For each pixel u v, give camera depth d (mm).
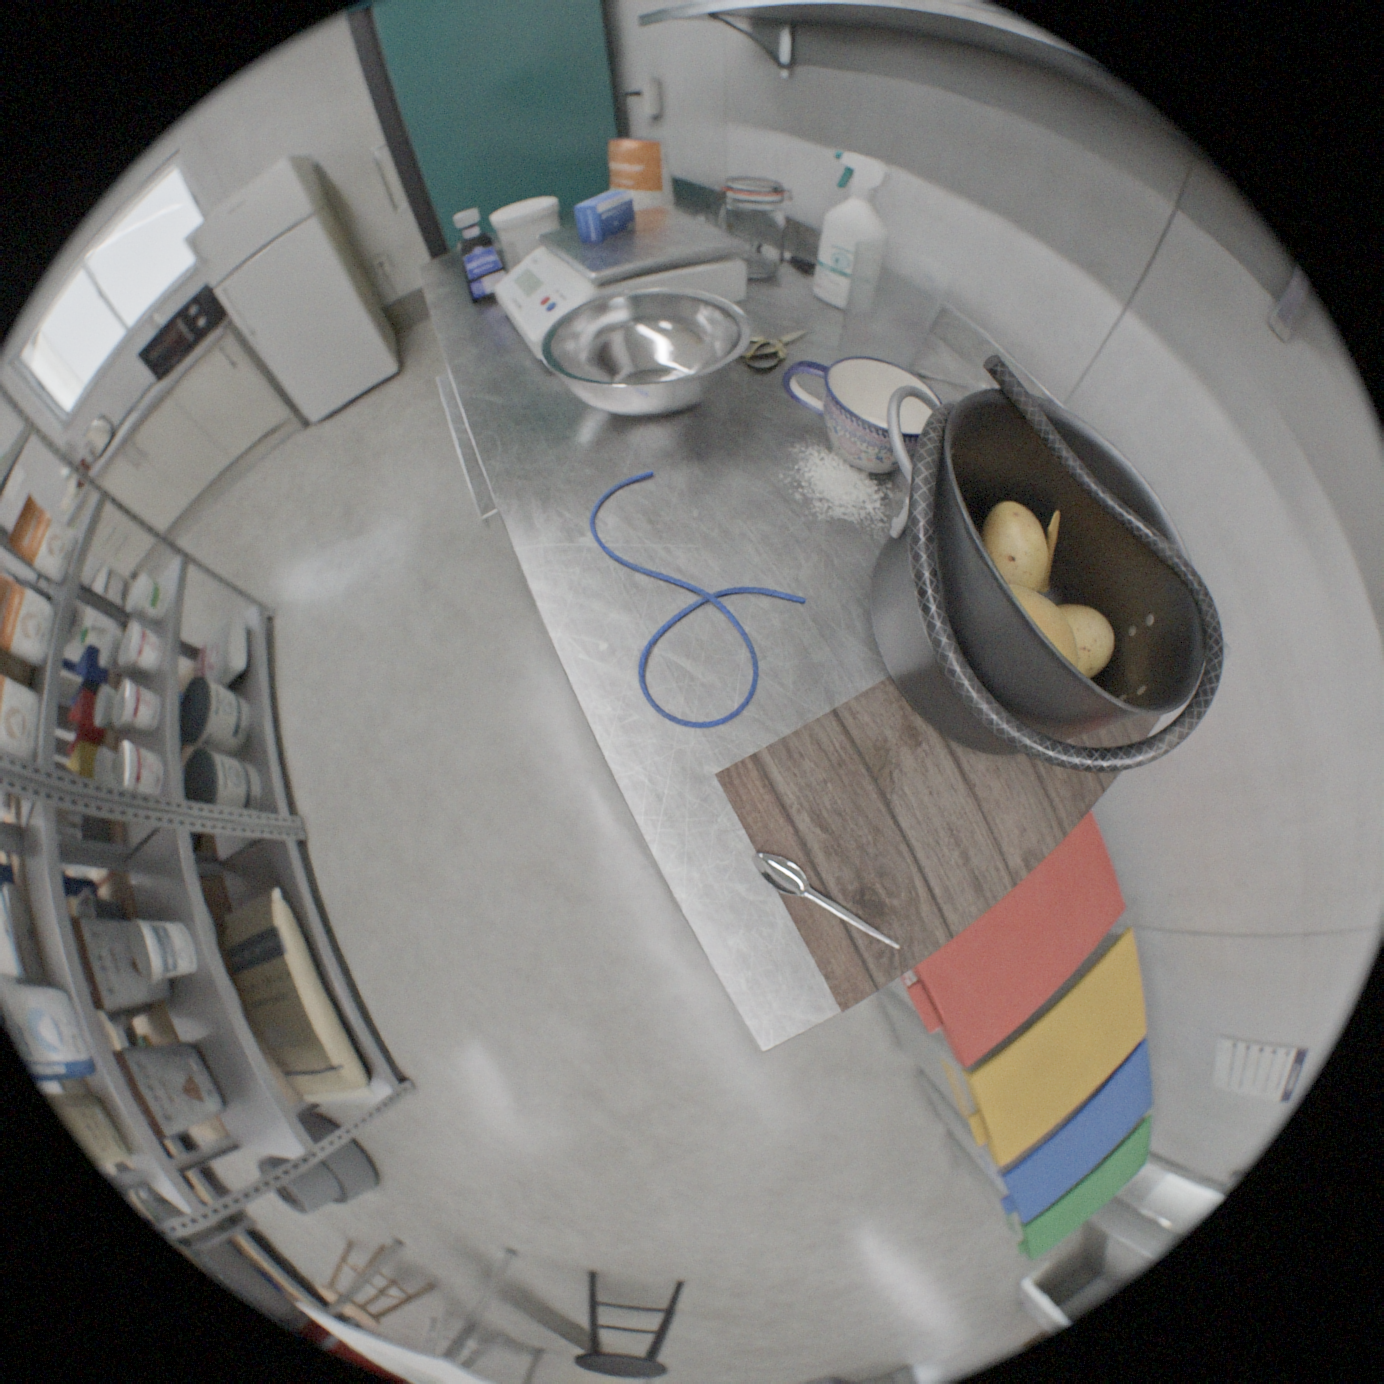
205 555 1598
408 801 1196
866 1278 546
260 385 1379
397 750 1242
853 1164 802
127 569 1444
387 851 1154
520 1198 785
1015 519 289
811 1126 869
